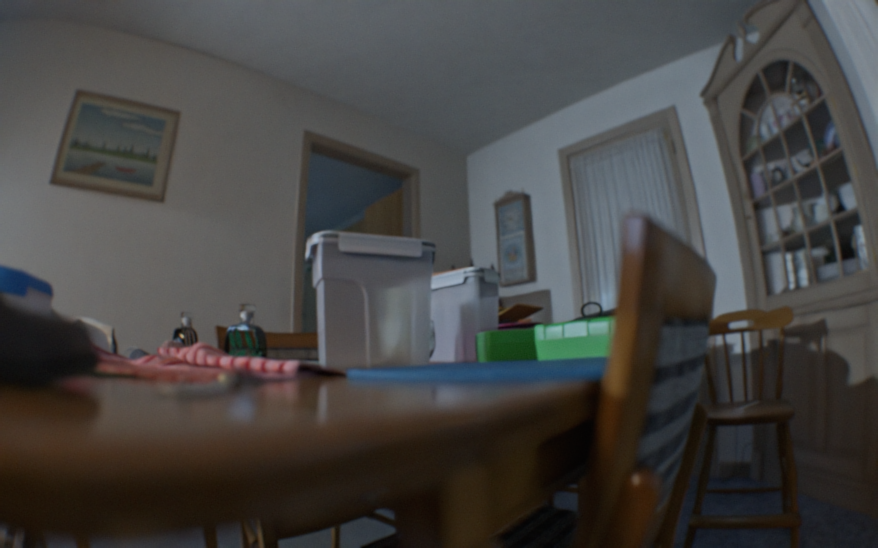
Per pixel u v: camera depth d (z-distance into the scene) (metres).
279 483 0.114
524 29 1.930
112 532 0.072
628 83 2.319
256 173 2.054
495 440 0.199
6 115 0.965
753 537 1.018
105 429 0.097
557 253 2.666
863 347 0.932
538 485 0.311
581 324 0.624
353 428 0.144
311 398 0.233
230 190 1.934
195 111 1.809
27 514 0.050
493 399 0.215
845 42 0.582
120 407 0.142
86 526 0.066
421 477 0.164
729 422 0.963
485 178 3.236
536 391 0.246
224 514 0.100
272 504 0.113
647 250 0.264
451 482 0.228
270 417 0.157
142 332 1.523
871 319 0.893
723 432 1.739
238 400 0.209
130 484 0.078
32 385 0.144
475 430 0.188
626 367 0.271
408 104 2.624
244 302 1.926
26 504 0.051
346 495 0.133
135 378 0.307
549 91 2.495
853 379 0.973
